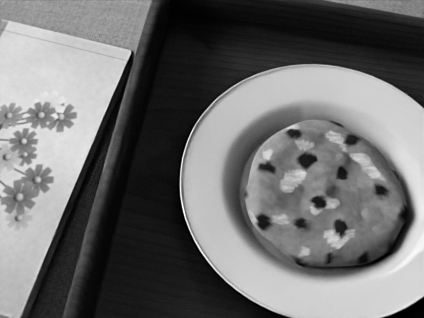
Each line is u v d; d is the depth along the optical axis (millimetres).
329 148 415
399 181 419
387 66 464
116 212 404
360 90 434
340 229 388
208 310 383
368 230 391
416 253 387
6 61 445
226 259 379
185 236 402
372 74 460
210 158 408
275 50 466
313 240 386
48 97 433
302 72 437
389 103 431
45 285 396
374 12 447
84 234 412
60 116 428
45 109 429
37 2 488
